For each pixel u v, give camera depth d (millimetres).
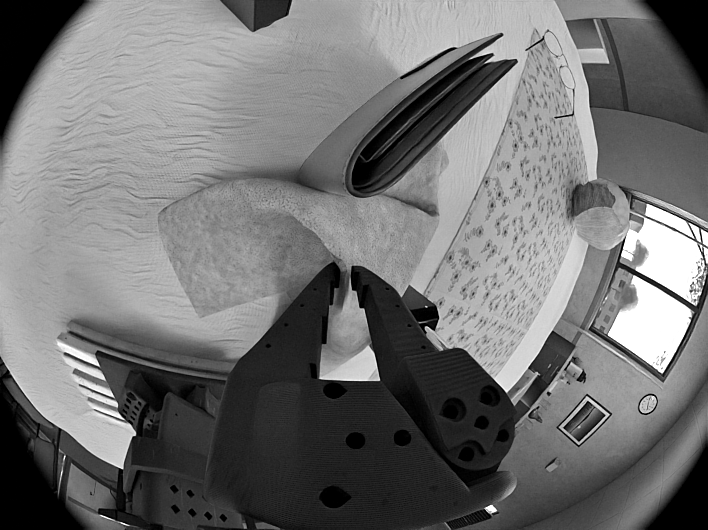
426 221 133
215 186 91
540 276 367
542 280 383
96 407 67
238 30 68
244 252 121
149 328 112
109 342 87
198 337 135
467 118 161
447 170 174
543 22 136
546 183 261
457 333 279
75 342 58
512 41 139
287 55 91
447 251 209
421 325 131
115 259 86
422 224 130
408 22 103
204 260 116
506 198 222
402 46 113
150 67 51
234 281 128
